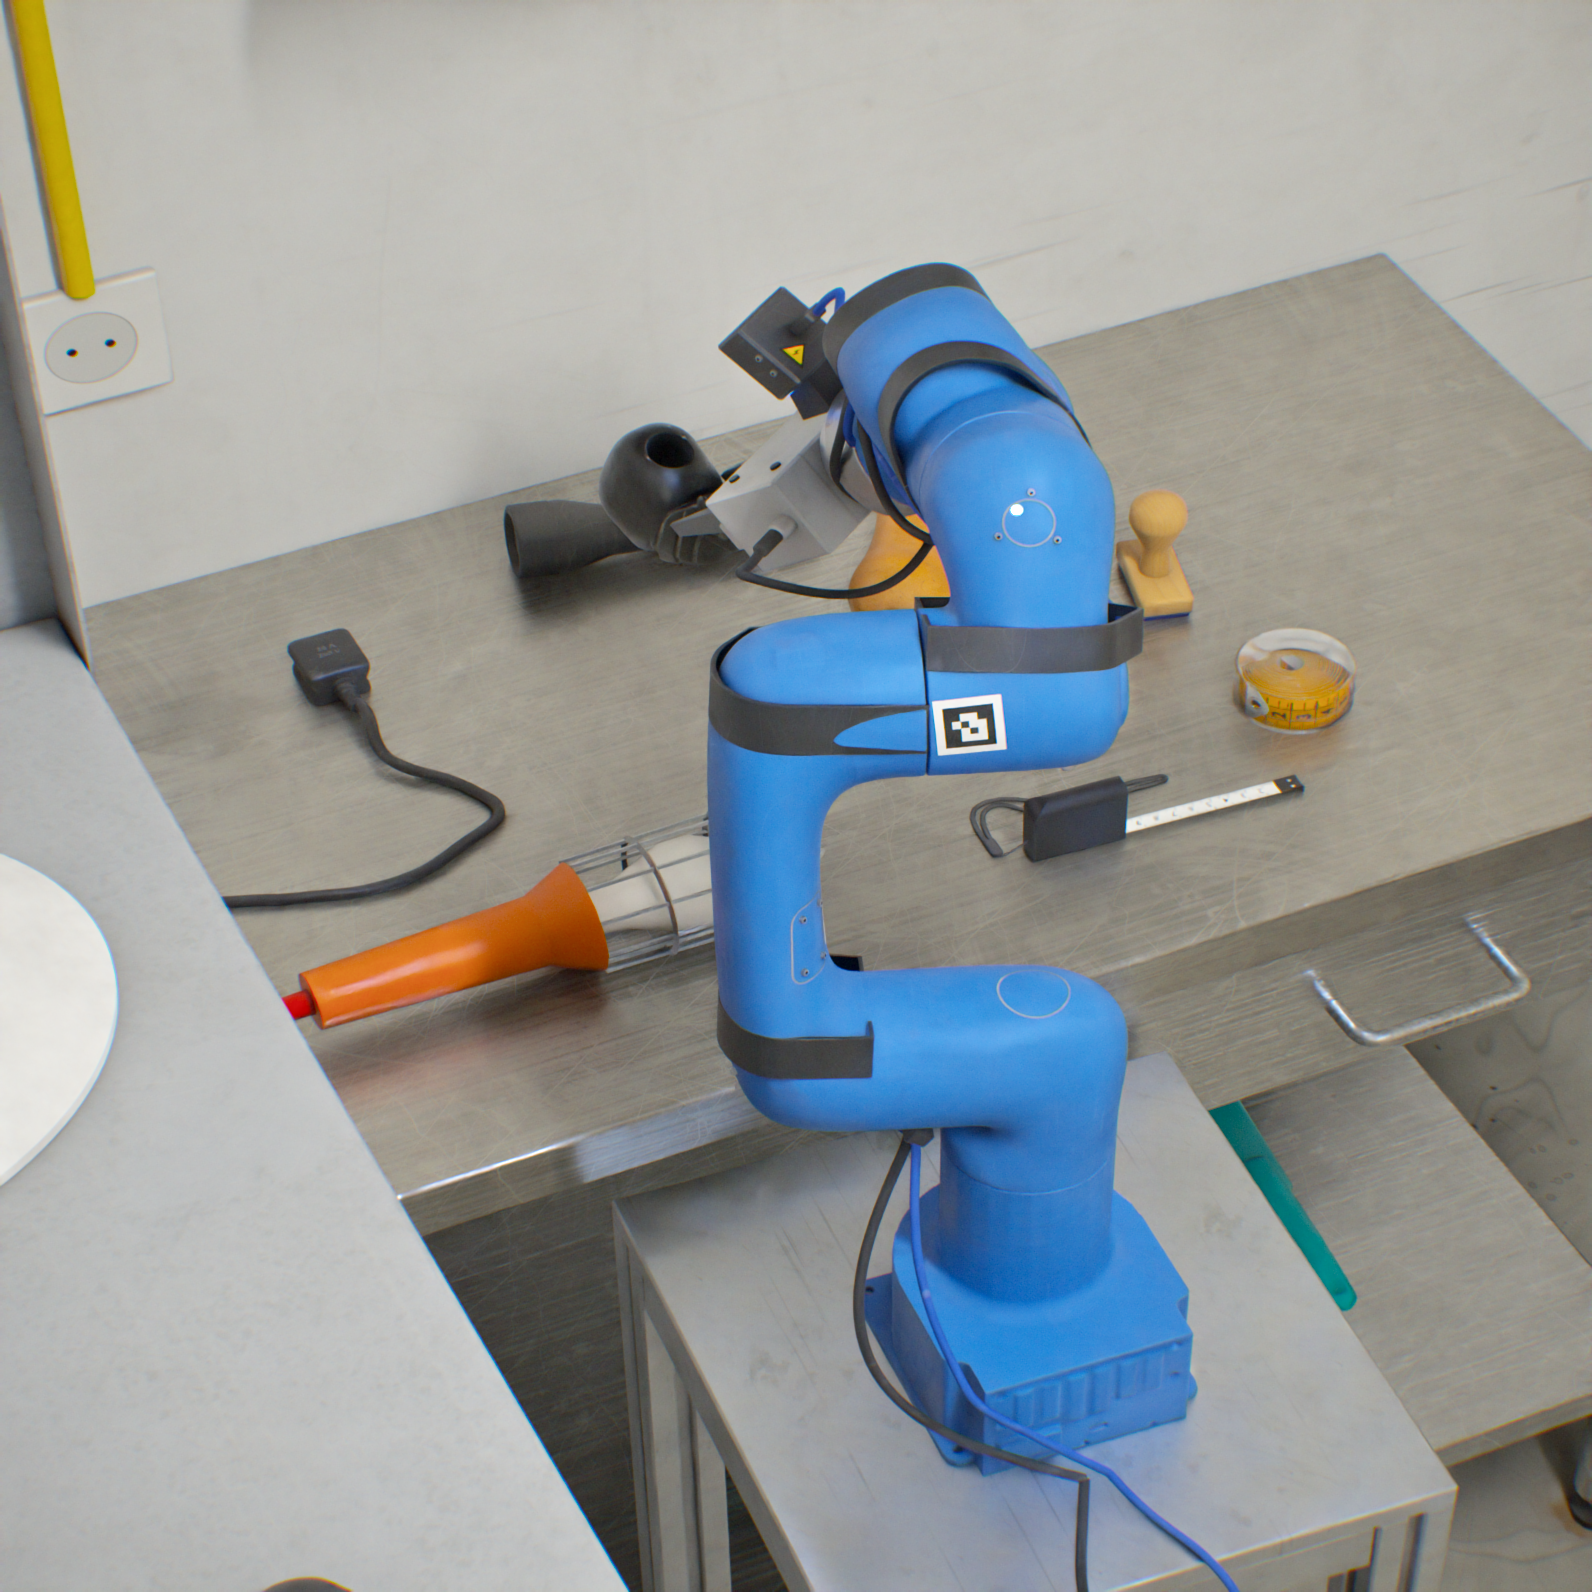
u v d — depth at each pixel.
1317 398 2.587
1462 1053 3.305
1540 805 2.317
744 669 1.841
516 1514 1.316
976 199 2.529
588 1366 2.841
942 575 2.397
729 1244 2.188
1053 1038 1.929
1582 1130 3.243
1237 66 2.540
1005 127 2.498
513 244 2.407
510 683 2.404
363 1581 1.298
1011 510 1.814
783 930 1.884
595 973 2.233
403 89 2.300
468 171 2.357
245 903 2.269
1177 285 2.650
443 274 2.401
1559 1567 2.943
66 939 1.490
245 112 2.268
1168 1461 2.081
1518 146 2.688
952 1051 1.926
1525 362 2.837
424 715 2.385
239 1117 1.441
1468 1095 3.272
